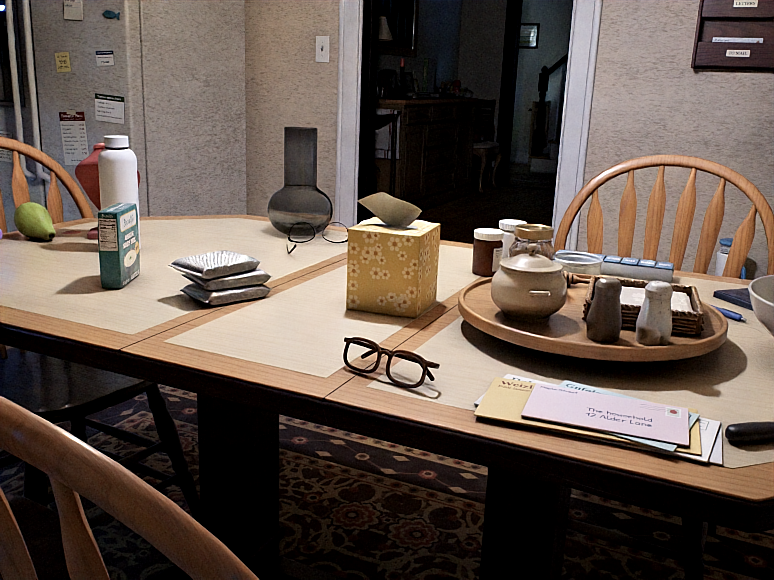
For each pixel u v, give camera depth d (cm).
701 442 77.4
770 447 78.0
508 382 90.3
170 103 318.5
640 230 306.3
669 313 94.8
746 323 119.0
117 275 123.9
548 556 121.9
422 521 196.2
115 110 302.5
